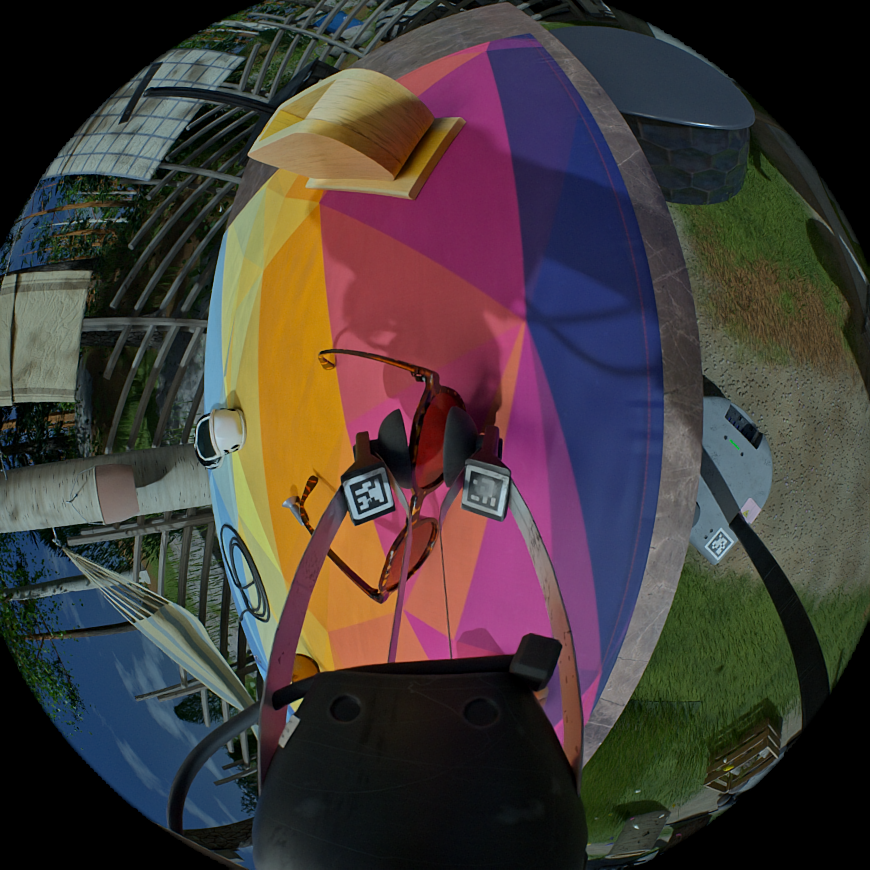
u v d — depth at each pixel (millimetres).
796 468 420
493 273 171
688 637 618
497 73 130
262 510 384
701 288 565
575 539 157
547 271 152
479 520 192
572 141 122
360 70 93
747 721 300
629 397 135
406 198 201
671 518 126
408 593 234
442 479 183
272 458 348
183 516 1298
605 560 147
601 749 724
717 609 568
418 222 199
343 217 248
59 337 367
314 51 1752
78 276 334
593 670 148
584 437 151
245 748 1167
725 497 481
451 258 186
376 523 247
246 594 505
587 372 147
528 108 130
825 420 330
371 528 251
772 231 328
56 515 483
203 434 519
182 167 867
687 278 107
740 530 409
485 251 172
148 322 1017
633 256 122
